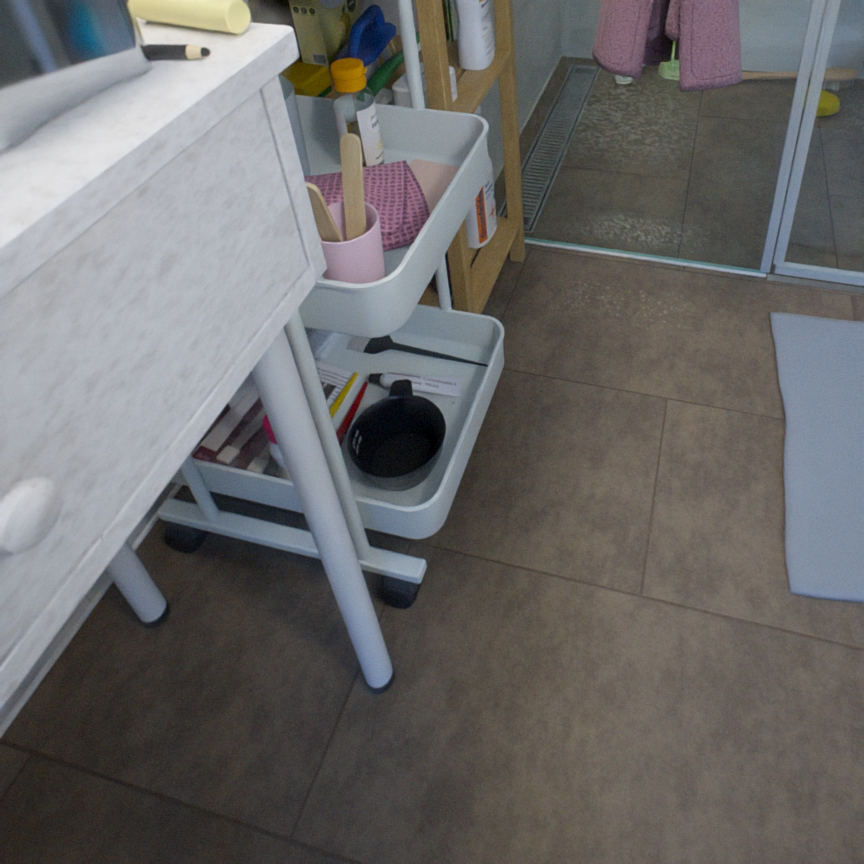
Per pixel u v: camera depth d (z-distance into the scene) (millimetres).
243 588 887
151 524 952
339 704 784
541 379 1147
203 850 687
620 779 727
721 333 1222
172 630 849
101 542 323
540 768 735
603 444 1047
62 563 304
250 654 826
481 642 833
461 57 1068
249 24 403
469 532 941
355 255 602
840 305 1272
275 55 388
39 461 286
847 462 1010
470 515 961
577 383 1139
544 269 1363
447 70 874
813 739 752
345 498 756
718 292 1304
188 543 902
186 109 327
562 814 705
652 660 815
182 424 368
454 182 702
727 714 771
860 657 814
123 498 333
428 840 691
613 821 700
